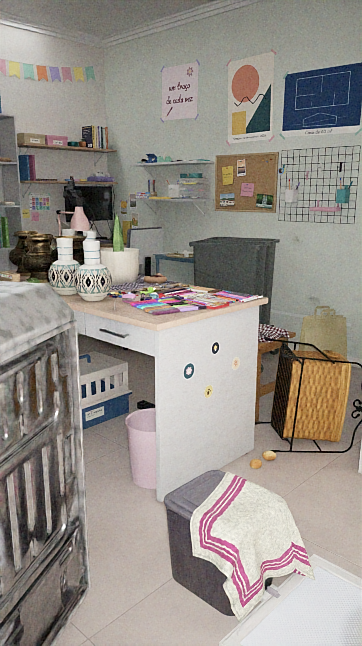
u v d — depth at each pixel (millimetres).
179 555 1607
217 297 2268
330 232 3658
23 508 1194
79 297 2309
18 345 1125
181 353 2002
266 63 3766
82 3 3957
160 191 4742
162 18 4280
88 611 1538
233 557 1395
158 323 1850
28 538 1224
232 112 4045
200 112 4263
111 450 2503
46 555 1313
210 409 2197
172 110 4467
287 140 3762
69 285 2322
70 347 1387
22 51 4366
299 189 3766
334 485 2205
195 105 4285
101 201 5003
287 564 1554
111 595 1600
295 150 3732
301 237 3825
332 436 2518
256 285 3426
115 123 4997
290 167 3784
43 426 1273
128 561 1748
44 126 4630
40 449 1247
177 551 1609
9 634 1168
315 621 1494
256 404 2782
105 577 1675
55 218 4872
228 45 3962
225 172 4186
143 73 4626
